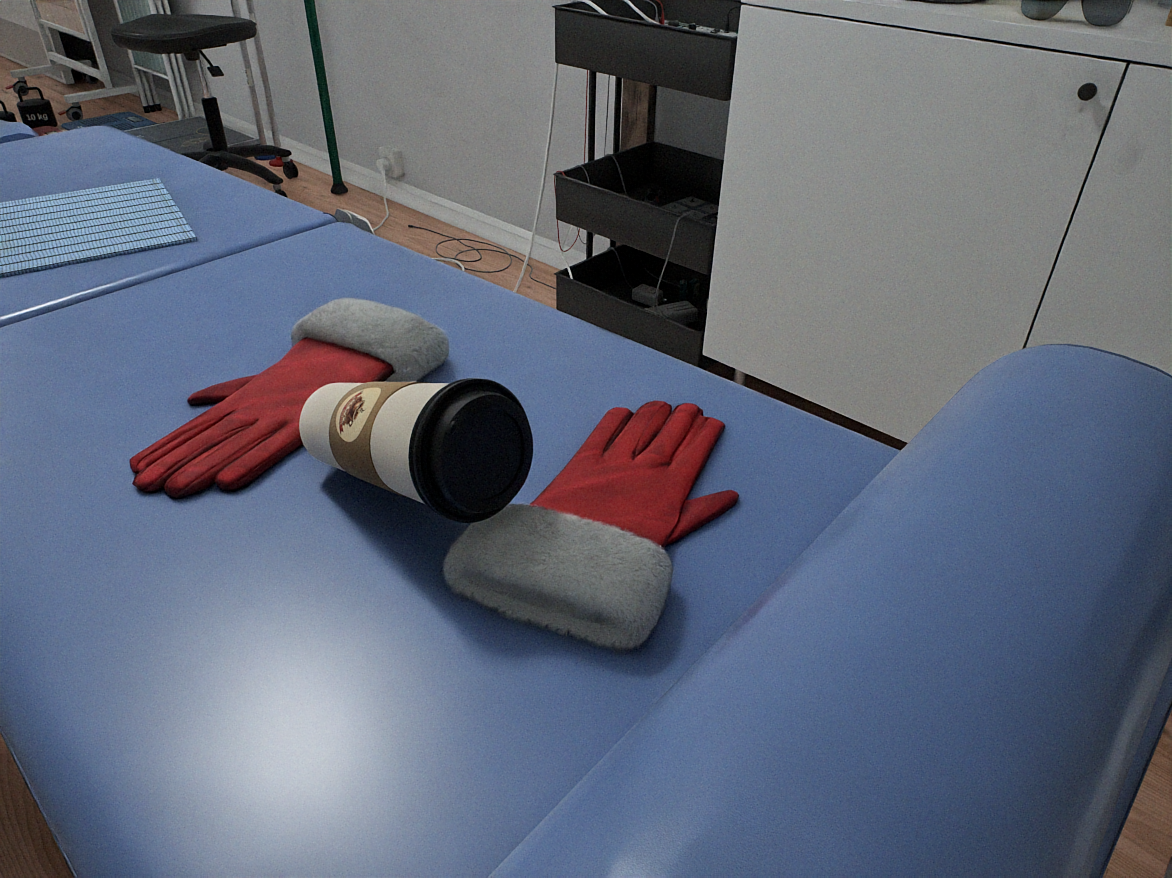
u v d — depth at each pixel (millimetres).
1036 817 275
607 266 2176
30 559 516
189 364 704
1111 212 1173
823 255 1507
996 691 299
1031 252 1266
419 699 437
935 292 1395
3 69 4447
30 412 644
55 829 394
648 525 526
